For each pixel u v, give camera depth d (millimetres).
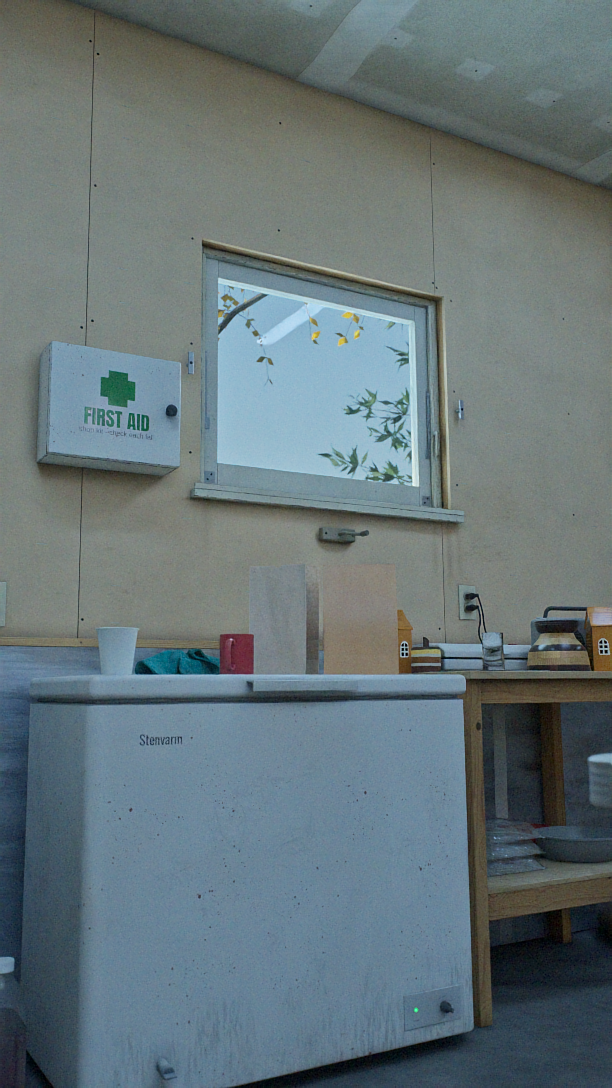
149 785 1882
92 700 1889
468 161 3438
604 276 3718
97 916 1799
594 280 3686
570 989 2574
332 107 3162
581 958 2866
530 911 2423
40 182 2619
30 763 2223
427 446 3245
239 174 2944
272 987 1953
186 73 2899
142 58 2830
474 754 2390
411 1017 2103
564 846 2723
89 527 2555
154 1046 1818
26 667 2394
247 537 2787
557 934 3055
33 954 2086
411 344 3299
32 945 2099
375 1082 1978
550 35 2898
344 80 3102
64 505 2529
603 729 3347
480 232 3420
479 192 3444
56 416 2423
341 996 2027
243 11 2784
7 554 2438
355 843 2095
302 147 3078
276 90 3057
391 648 2273
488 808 3051
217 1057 1876
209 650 2647
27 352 2536
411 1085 1962
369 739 2149
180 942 1871
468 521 3210
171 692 1927
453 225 3359
